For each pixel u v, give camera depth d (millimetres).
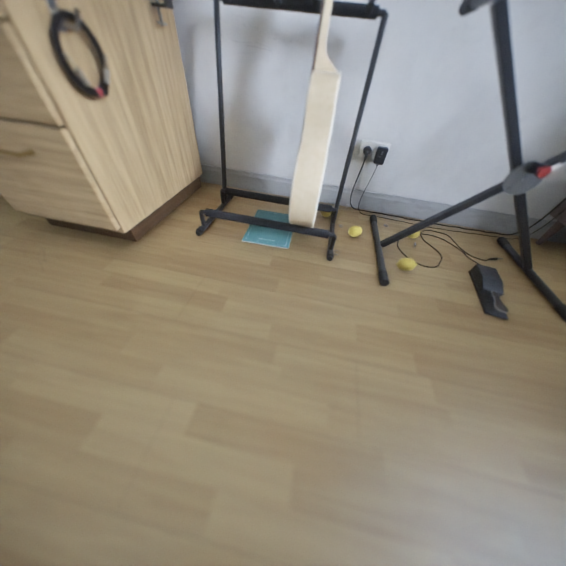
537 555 385
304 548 369
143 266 797
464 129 941
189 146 1081
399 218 1219
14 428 447
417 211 1206
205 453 445
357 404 532
